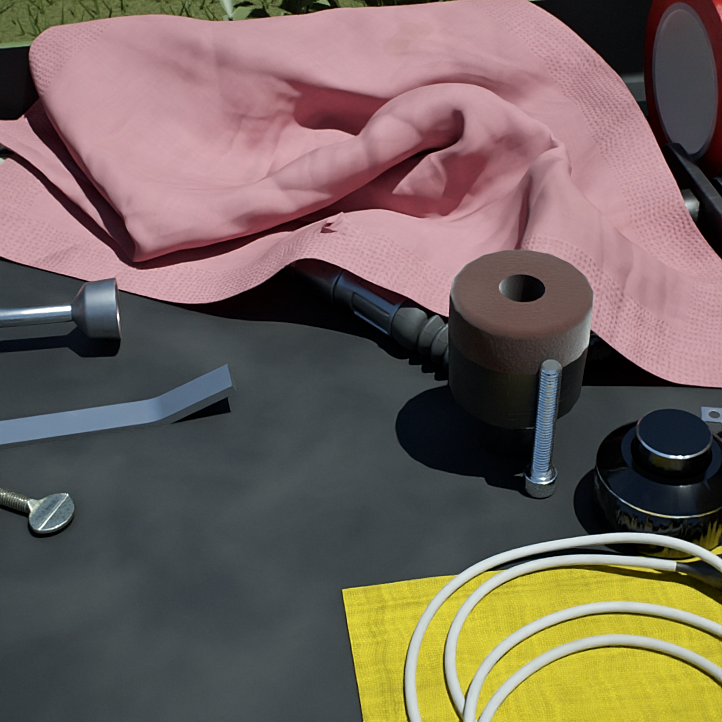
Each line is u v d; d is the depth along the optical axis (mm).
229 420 550
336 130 685
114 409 551
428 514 512
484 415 507
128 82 668
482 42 684
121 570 492
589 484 523
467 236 604
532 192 578
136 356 579
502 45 685
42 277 619
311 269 593
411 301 570
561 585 485
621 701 448
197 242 617
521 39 688
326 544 501
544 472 512
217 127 667
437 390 562
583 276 502
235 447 538
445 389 563
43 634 471
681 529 483
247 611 478
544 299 492
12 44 674
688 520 481
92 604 481
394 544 501
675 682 454
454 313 494
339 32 689
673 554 491
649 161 630
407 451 536
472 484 523
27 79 686
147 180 625
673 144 643
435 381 566
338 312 600
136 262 625
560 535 504
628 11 723
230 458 534
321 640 469
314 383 566
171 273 619
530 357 485
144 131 657
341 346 583
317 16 692
